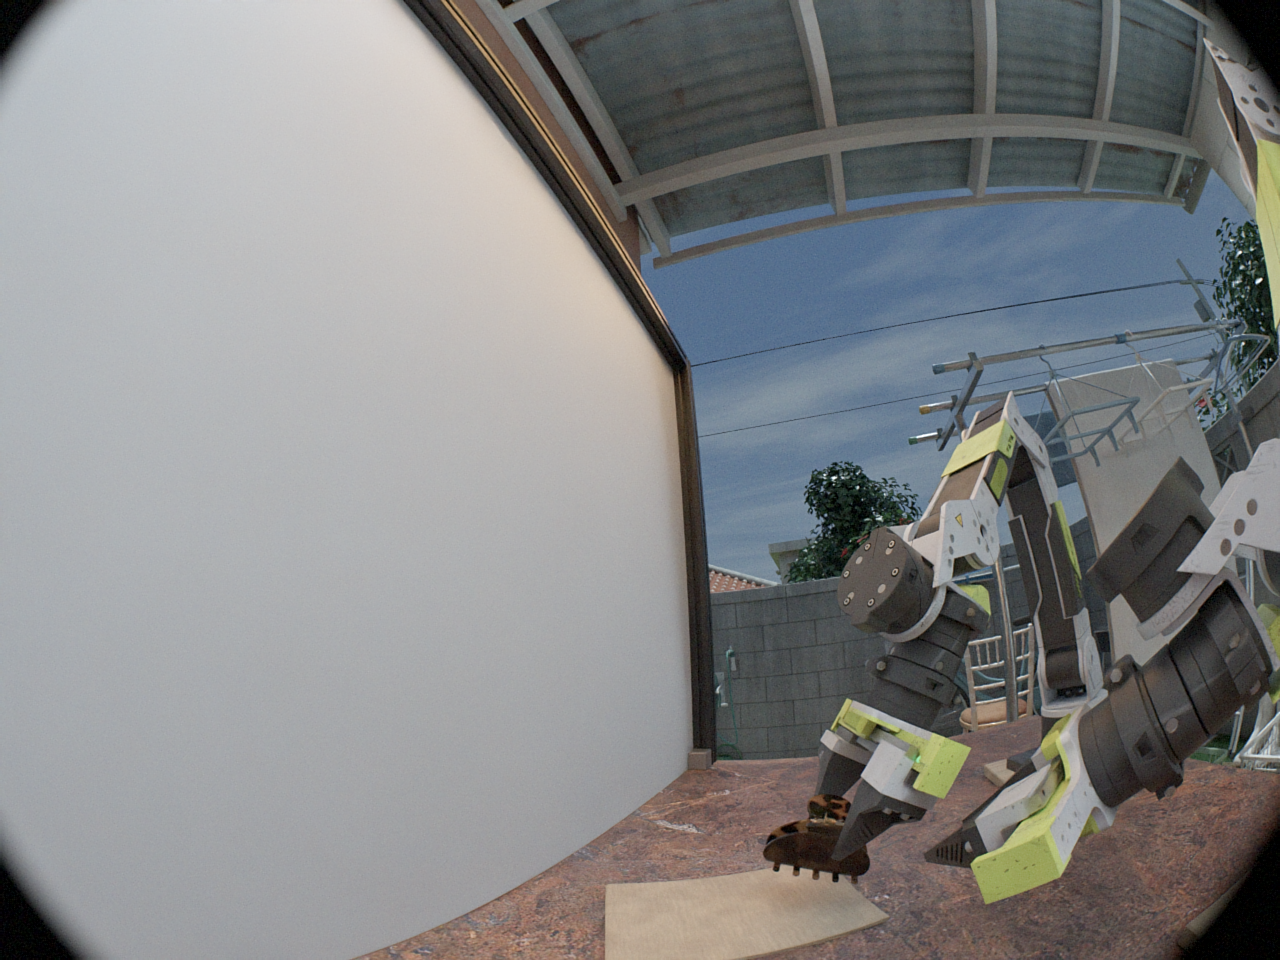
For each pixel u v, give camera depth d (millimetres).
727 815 482
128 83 79
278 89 200
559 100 936
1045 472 385
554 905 262
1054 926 76
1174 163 594
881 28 771
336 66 251
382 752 236
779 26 857
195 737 128
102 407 117
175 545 151
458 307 409
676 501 962
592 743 475
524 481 467
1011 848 74
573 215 705
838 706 2774
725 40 928
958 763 165
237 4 129
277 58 190
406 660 281
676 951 190
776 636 3164
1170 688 70
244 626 179
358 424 285
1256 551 56
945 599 255
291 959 93
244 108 177
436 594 324
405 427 328
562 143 987
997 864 75
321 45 228
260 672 179
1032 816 89
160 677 122
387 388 315
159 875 63
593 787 451
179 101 124
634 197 1286
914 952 127
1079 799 79
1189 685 61
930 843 275
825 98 979
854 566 288
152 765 97
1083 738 103
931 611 240
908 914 175
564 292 637
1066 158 928
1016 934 93
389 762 237
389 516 298
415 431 337
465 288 422
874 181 1328
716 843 394
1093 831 72
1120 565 107
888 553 262
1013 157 1040
